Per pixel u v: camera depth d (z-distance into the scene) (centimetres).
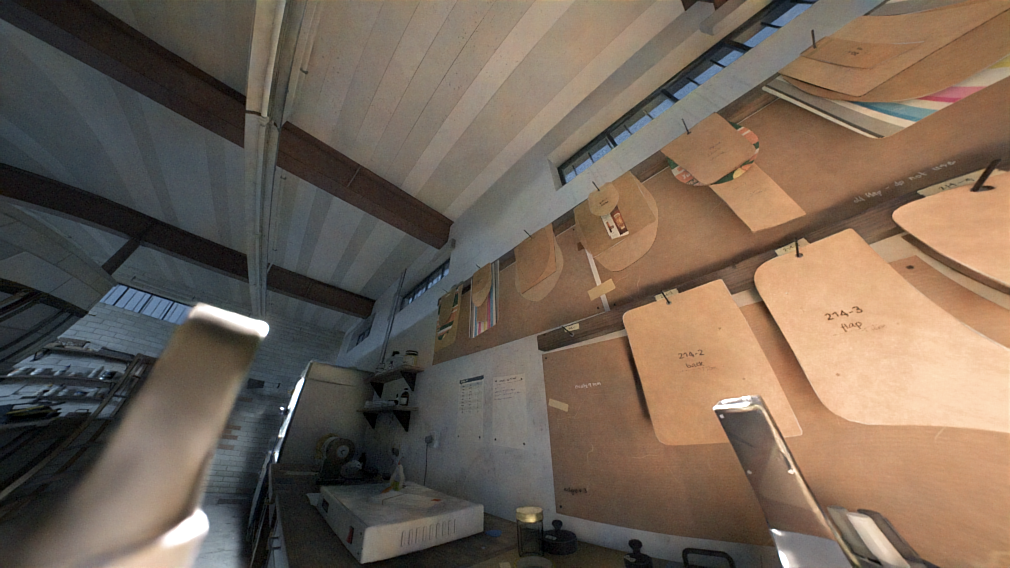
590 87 139.3
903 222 33.4
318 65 125.3
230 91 129.4
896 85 38.5
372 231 245.3
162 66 107.1
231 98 132.3
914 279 32.9
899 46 38.9
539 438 80.2
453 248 206.2
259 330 7.3
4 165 158.6
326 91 137.5
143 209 203.7
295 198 206.5
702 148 68.6
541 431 80.8
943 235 30.0
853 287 36.2
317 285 327.5
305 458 160.9
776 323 46.9
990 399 24.1
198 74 118.5
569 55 125.9
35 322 137.4
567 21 113.0
